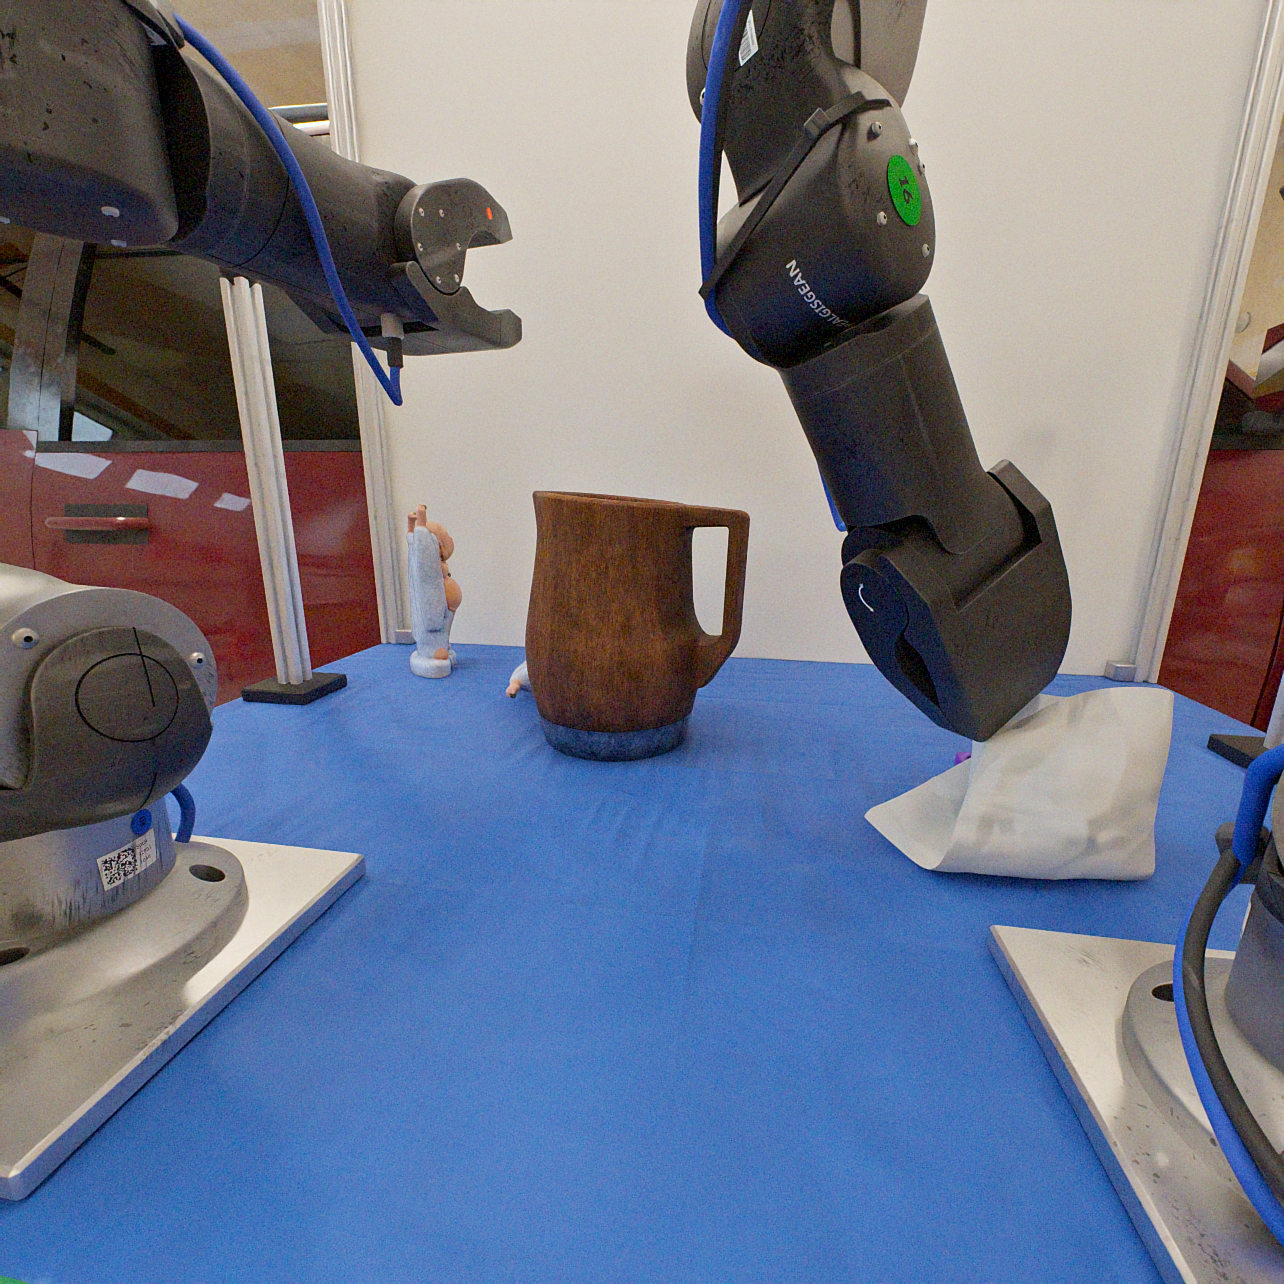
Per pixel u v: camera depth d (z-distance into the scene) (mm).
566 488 675
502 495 689
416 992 219
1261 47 490
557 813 344
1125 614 613
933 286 572
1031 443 590
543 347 643
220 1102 178
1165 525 575
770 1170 162
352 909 262
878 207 209
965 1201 155
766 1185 158
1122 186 532
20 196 189
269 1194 155
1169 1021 179
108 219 204
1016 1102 181
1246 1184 140
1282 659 821
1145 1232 145
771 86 216
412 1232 147
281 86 3364
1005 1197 156
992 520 274
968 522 268
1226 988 178
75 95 181
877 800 363
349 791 367
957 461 259
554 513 384
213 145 217
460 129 606
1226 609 819
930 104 540
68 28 178
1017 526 280
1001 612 283
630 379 637
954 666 278
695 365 623
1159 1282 139
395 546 723
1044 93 525
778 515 645
